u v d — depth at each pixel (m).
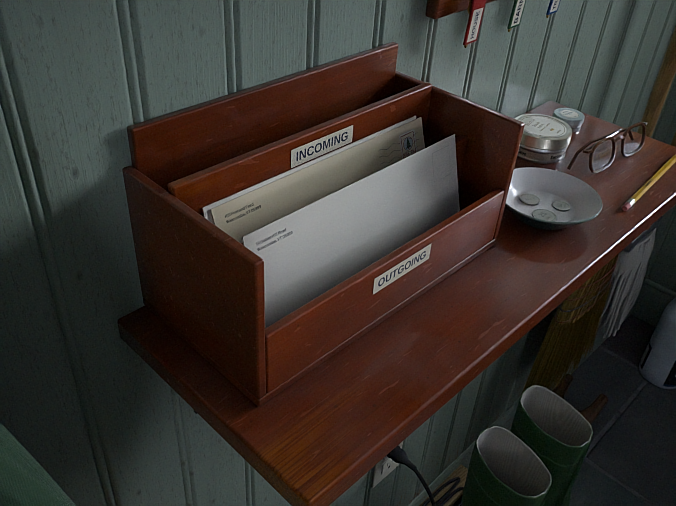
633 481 1.590
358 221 0.534
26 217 0.444
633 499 1.552
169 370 0.502
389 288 0.535
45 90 0.414
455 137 0.626
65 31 0.406
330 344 0.508
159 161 0.490
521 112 0.902
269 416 0.471
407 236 0.583
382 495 1.208
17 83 0.400
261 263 0.402
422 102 0.621
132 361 0.580
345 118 0.552
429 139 0.650
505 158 0.596
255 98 0.530
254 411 0.474
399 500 1.293
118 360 0.567
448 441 1.352
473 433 1.450
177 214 0.444
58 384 0.531
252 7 0.498
